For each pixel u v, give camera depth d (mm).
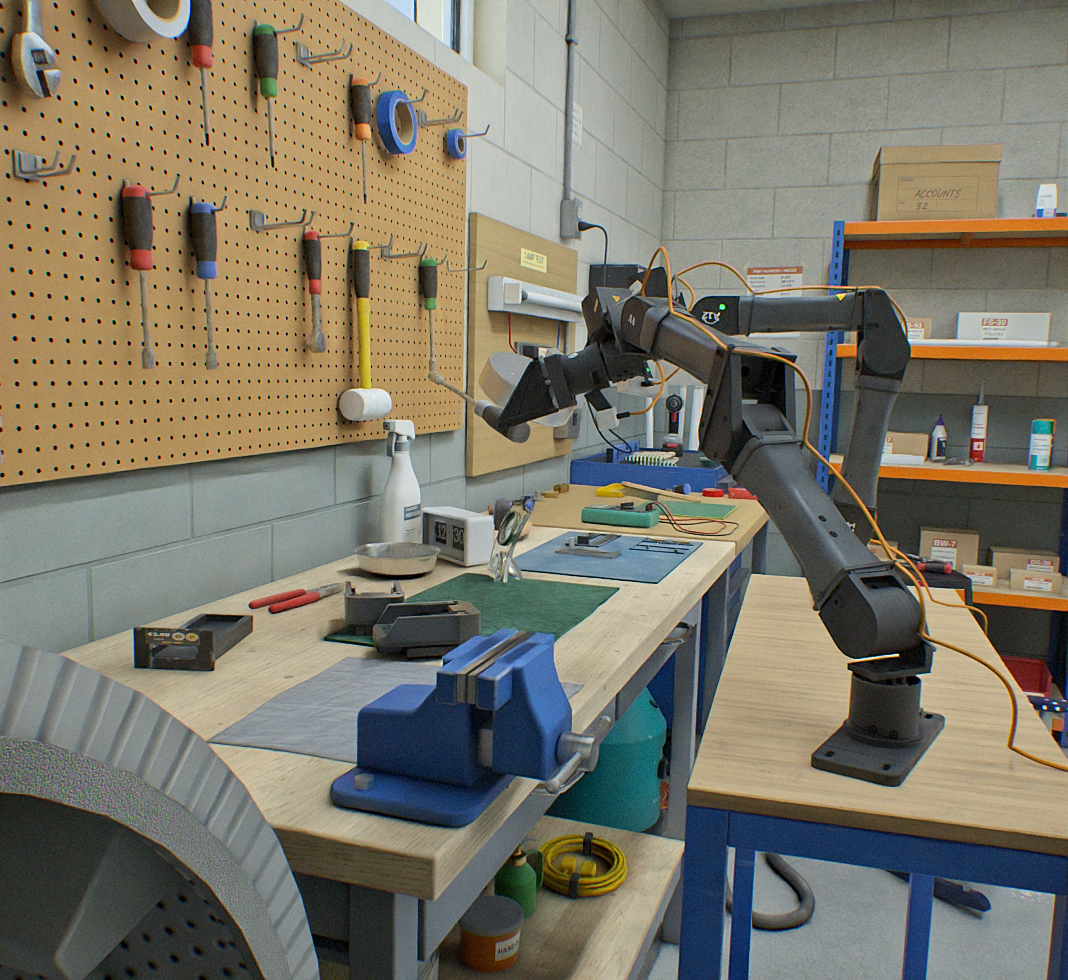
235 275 1478
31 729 340
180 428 1387
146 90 1281
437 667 1208
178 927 553
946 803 803
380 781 845
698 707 3123
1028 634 3851
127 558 1341
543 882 1965
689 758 2145
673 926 2203
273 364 1584
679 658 2127
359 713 862
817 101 3878
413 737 845
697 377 1139
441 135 2092
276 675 1167
